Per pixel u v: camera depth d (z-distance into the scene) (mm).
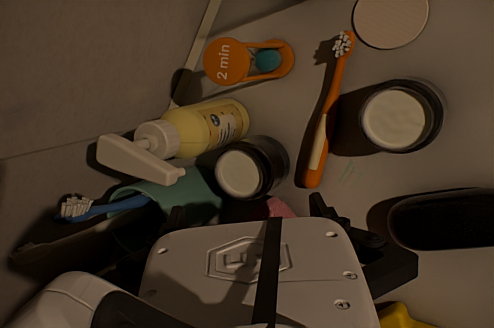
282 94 398
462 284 367
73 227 454
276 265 174
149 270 195
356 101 367
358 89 363
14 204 356
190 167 456
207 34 418
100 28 314
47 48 287
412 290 390
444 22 320
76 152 380
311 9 364
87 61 323
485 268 354
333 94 362
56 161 366
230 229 222
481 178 337
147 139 325
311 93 384
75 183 408
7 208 352
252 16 391
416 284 387
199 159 465
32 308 86
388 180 373
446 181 350
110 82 359
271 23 384
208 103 387
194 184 423
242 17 396
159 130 323
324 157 384
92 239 505
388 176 372
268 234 207
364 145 374
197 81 439
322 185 404
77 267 518
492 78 315
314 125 391
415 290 389
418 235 344
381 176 375
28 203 370
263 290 156
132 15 332
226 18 404
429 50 330
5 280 413
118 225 402
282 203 408
